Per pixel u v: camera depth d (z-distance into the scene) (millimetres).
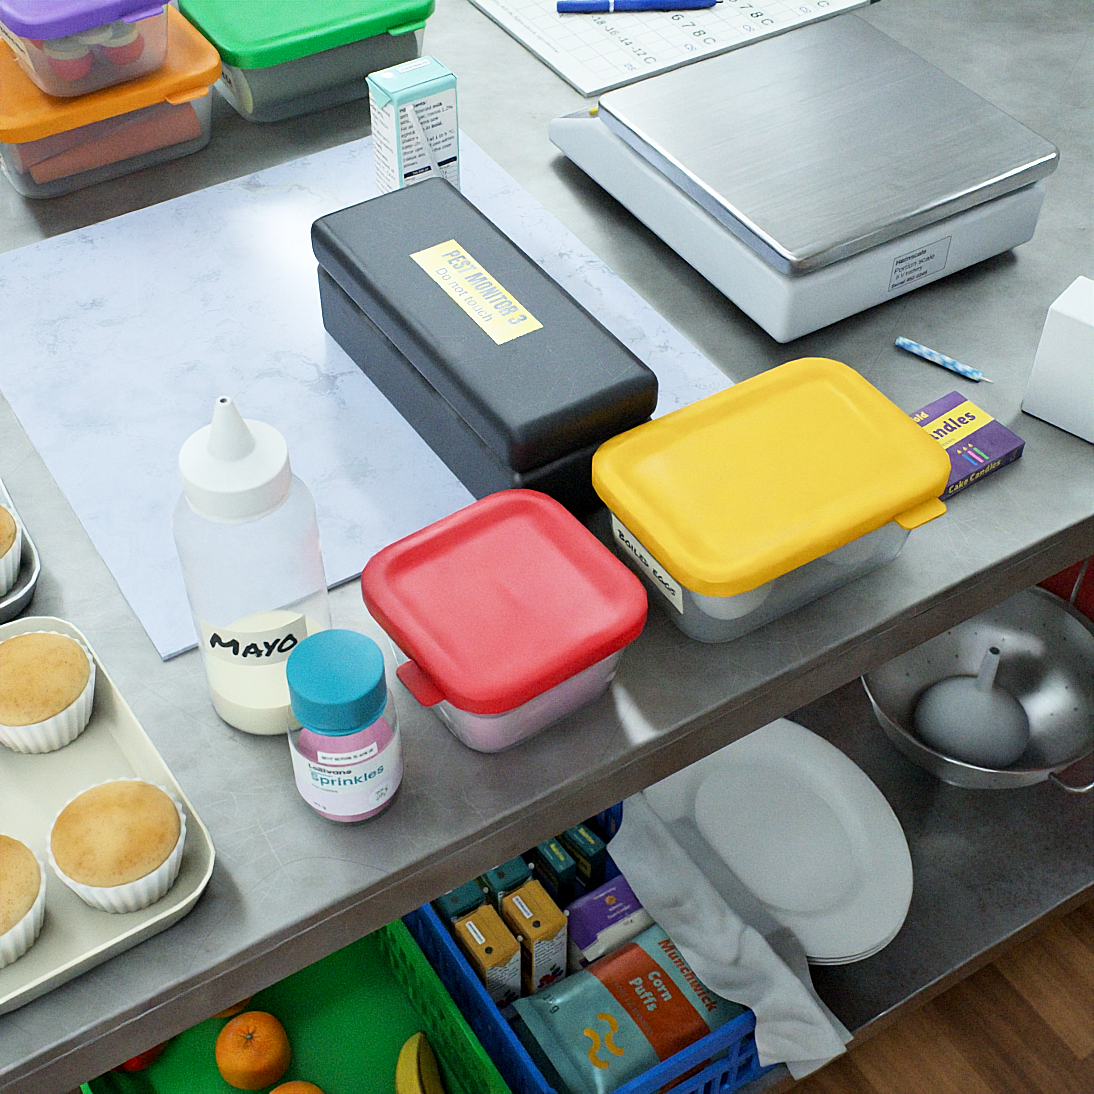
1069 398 995
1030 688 1668
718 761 1610
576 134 1175
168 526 947
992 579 946
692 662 882
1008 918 1516
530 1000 1354
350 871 790
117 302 1092
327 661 756
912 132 1096
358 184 1190
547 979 1418
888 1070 1678
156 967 753
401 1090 1357
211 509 739
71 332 1069
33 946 757
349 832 805
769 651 887
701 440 905
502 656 801
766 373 940
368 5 1242
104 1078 1397
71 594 914
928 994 1480
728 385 1036
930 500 882
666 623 901
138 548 934
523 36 1335
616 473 882
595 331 933
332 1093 1388
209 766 832
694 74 1147
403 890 807
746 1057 1356
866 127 1100
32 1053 724
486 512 866
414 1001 1430
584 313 945
